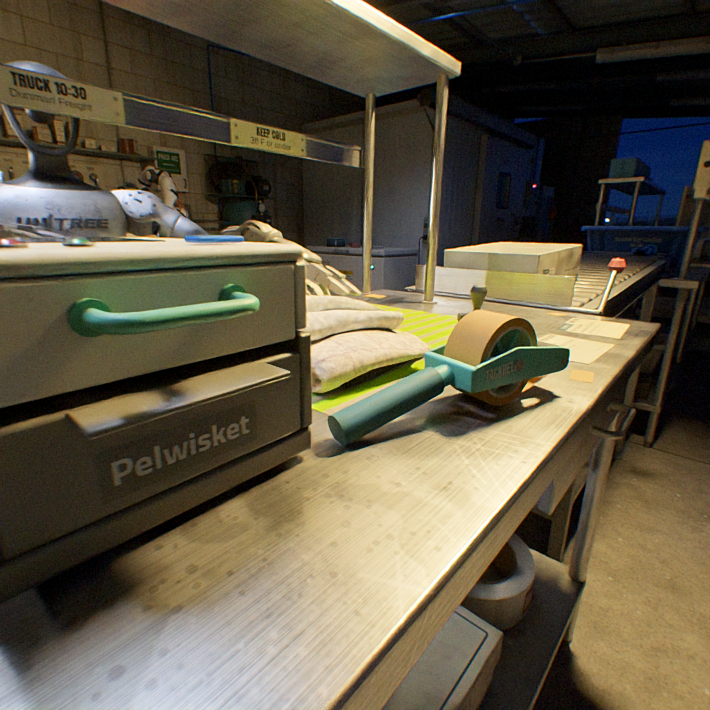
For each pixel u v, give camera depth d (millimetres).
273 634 192
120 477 226
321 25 708
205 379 248
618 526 1568
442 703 628
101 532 225
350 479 312
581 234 9398
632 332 785
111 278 208
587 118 8877
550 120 9340
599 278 1387
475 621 760
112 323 185
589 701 981
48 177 736
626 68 6011
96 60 3677
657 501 1717
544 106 8081
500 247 1449
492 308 1012
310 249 4736
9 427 187
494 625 893
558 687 1011
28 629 193
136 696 166
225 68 4545
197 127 778
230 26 715
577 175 9214
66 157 756
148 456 236
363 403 368
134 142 3856
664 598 1261
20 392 189
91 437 183
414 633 204
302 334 309
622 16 3586
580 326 823
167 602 208
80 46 3574
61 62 3501
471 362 418
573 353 639
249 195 4720
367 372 500
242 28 722
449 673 671
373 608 206
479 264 1118
